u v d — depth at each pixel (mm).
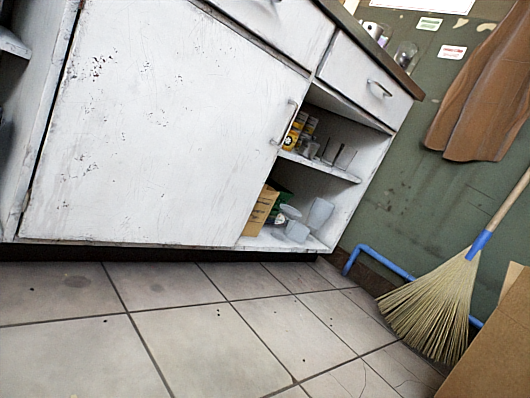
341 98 1108
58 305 701
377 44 1049
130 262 955
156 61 683
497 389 727
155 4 635
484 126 1273
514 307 743
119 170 742
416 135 1478
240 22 760
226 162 915
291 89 936
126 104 686
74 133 652
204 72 757
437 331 1169
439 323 1160
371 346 1098
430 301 1195
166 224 887
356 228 1617
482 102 1285
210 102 801
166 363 682
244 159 949
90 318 705
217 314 906
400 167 1509
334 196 1573
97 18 591
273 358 837
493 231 1243
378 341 1150
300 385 791
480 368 767
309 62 936
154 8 637
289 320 1033
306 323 1059
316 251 1470
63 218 715
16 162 680
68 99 620
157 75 697
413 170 1468
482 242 1157
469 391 773
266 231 1392
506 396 709
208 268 1116
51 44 606
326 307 1220
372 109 1218
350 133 1557
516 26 1252
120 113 687
